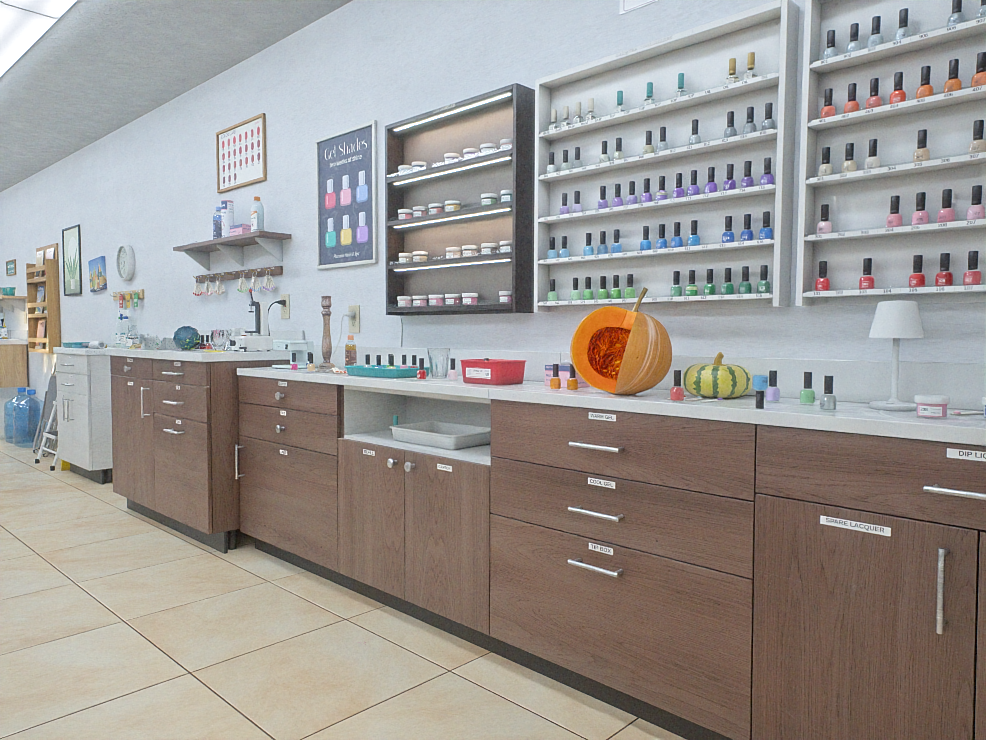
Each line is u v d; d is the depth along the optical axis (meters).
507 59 2.464
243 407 3.170
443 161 2.691
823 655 1.455
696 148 1.905
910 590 1.341
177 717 1.857
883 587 1.372
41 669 2.124
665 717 1.798
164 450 3.461
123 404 3.828
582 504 1.868
